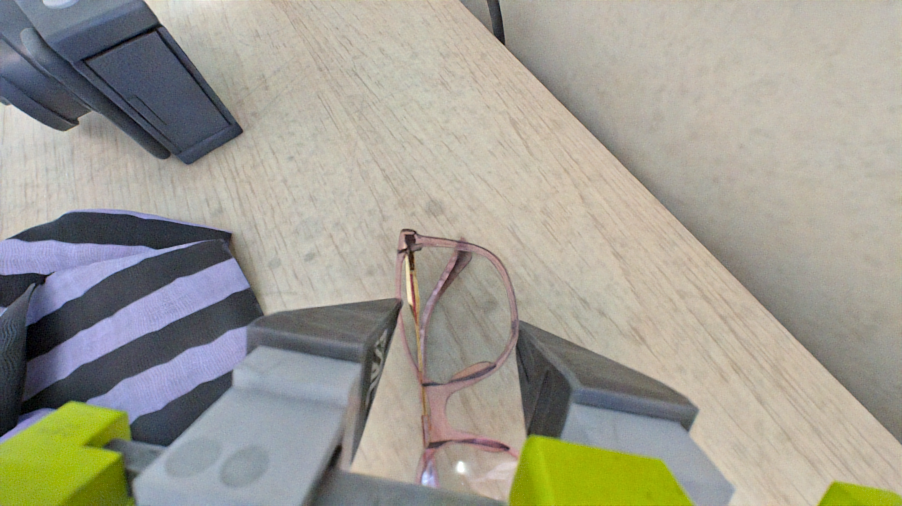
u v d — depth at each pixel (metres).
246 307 0.129
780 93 0.115
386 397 0.119
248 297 0.130
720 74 0.128
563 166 0.164
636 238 0.147
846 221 0.115
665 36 0.139
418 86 0.187
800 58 0.107
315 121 0.175
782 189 0.127
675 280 0.139
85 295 0.122
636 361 0.125
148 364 0.114
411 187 0.157
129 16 0.112
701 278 0.139
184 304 0.124
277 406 0.057
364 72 0.191
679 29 0.133
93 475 0.051
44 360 0.118
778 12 0.106
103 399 0.110
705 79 0.133
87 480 0.050
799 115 0.113
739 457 0.112
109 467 0.053
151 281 0.122
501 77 0.191
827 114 0.107
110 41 0.112
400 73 0.191
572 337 0.128
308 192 0.156
